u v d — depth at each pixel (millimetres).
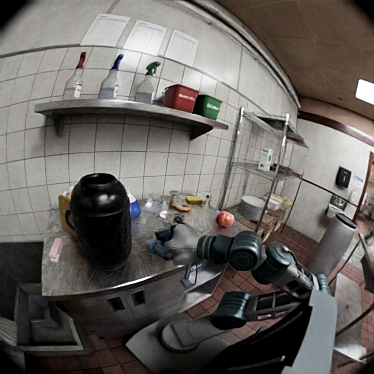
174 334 306
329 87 1153
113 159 739
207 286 1093
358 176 1396
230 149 1310
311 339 60
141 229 655
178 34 576
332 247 1071
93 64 425
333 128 1716
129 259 469
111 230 318
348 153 1542
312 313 107
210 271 949
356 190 1456
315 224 2271
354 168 1464
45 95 327
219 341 325
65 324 408
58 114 396
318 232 2198
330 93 1292
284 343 89
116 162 756
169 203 924
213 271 951
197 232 354
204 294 1062
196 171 1153
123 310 436
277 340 115
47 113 320
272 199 1895
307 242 2211
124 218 355
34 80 224
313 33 368
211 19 550
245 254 257
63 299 219
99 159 686
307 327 86
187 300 981
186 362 225
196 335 309
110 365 282
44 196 512
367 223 3585
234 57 917
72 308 266
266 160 1227
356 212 1441
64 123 480
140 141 801
